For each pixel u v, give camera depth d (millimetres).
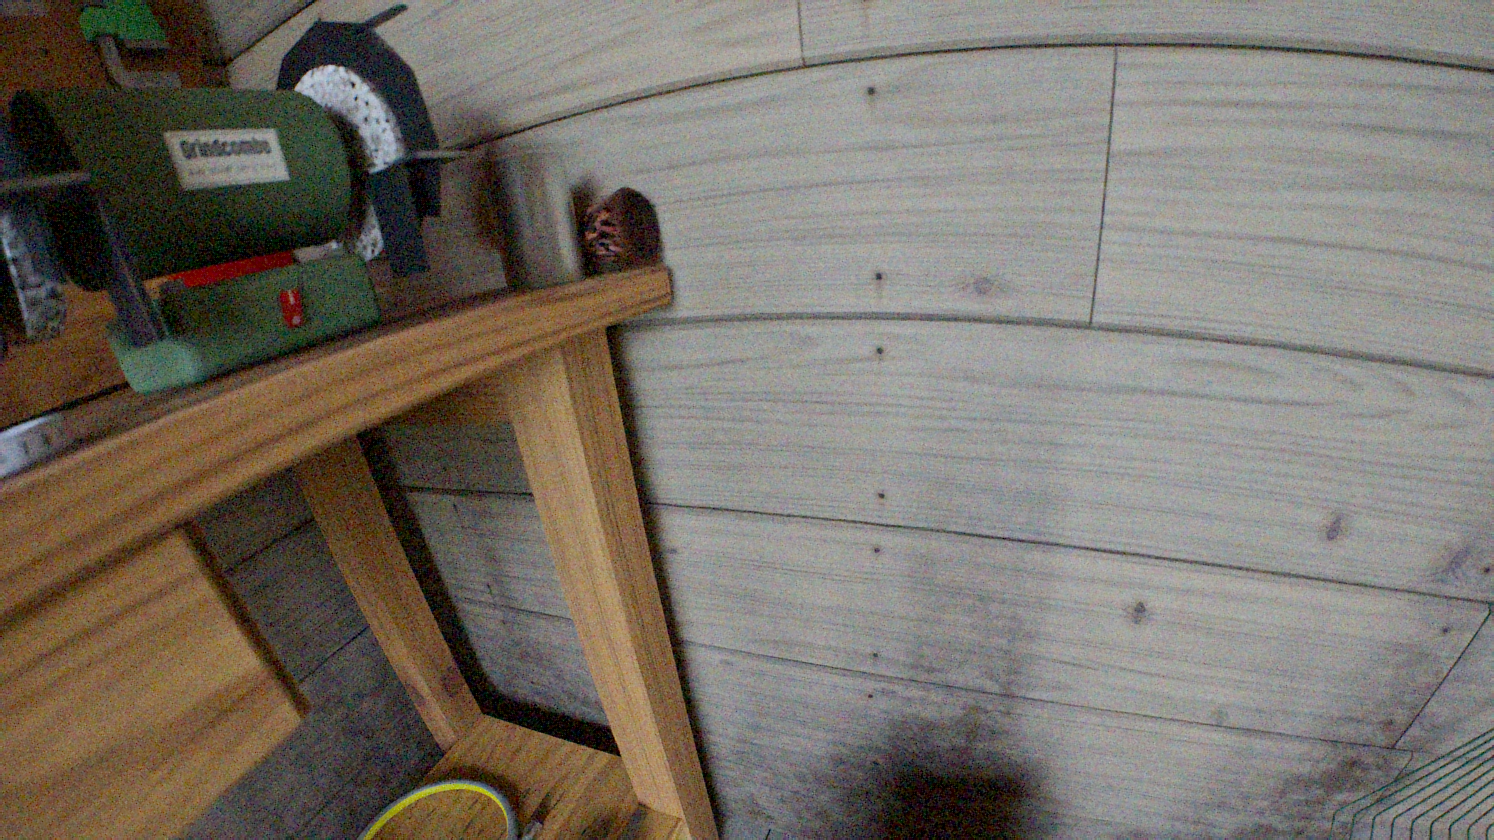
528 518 777
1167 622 543
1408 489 386
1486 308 298
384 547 774
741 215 471
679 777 771
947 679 684
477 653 1028
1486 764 476
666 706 713
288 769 771
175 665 204
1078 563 546
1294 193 319
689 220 488
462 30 436
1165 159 341
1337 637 478
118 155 210
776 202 456
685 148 451
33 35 335
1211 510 468
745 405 577
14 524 133
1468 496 366
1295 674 516
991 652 641
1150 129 334
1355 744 535
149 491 173
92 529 156
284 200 303
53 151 195
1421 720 482
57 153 195
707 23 386
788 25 371
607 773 874
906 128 391
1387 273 318
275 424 217
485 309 323
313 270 321
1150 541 506
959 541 581
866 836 926
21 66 336
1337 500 417
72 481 148
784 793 931
